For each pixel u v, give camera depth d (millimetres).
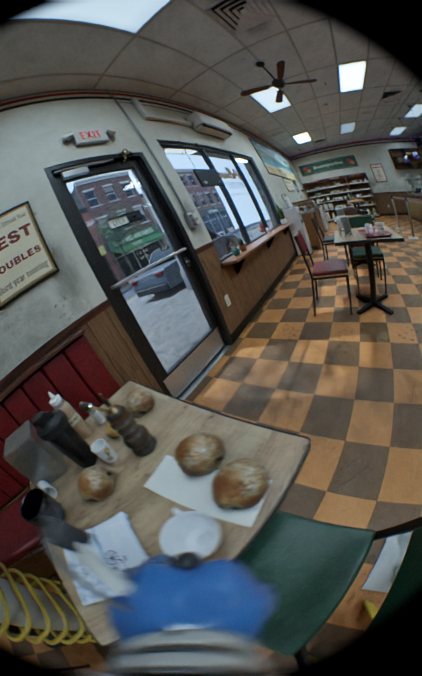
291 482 250
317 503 557
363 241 986
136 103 1173
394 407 633
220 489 262
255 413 1275
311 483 669
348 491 499
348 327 1407
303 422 1011
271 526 342
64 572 169
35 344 1014
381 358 944
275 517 362
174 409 572
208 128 1778
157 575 54
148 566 63
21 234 886
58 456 516
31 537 452
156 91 1224
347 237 1185
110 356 1325
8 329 903
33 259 961
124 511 324
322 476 663
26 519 247
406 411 546
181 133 1659
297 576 160
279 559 235
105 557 214
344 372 1100
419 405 486
